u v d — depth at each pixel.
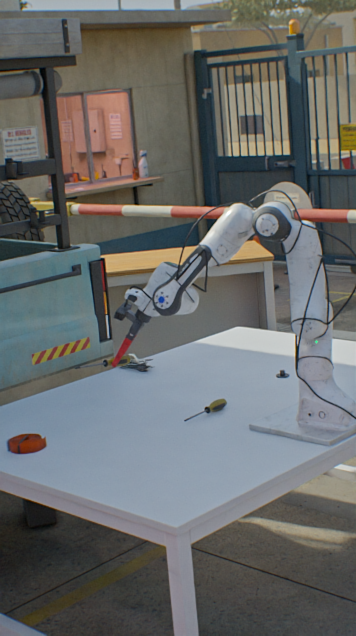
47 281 3.990
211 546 4.285
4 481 3.132
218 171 10.985
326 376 3.217
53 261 4.077
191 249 6.300
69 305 4.140
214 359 4.184
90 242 10.168
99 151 11.951
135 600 3.883
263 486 2.849
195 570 4.083
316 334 3.116
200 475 2.942
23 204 5.027
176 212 7.062
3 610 3.893
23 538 4.522
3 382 3.924
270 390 3.698
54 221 4.105
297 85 9.838
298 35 9.883
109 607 3.846
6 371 3.928
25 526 4.649
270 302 5.891
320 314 3.116
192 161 11.115
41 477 3.033
